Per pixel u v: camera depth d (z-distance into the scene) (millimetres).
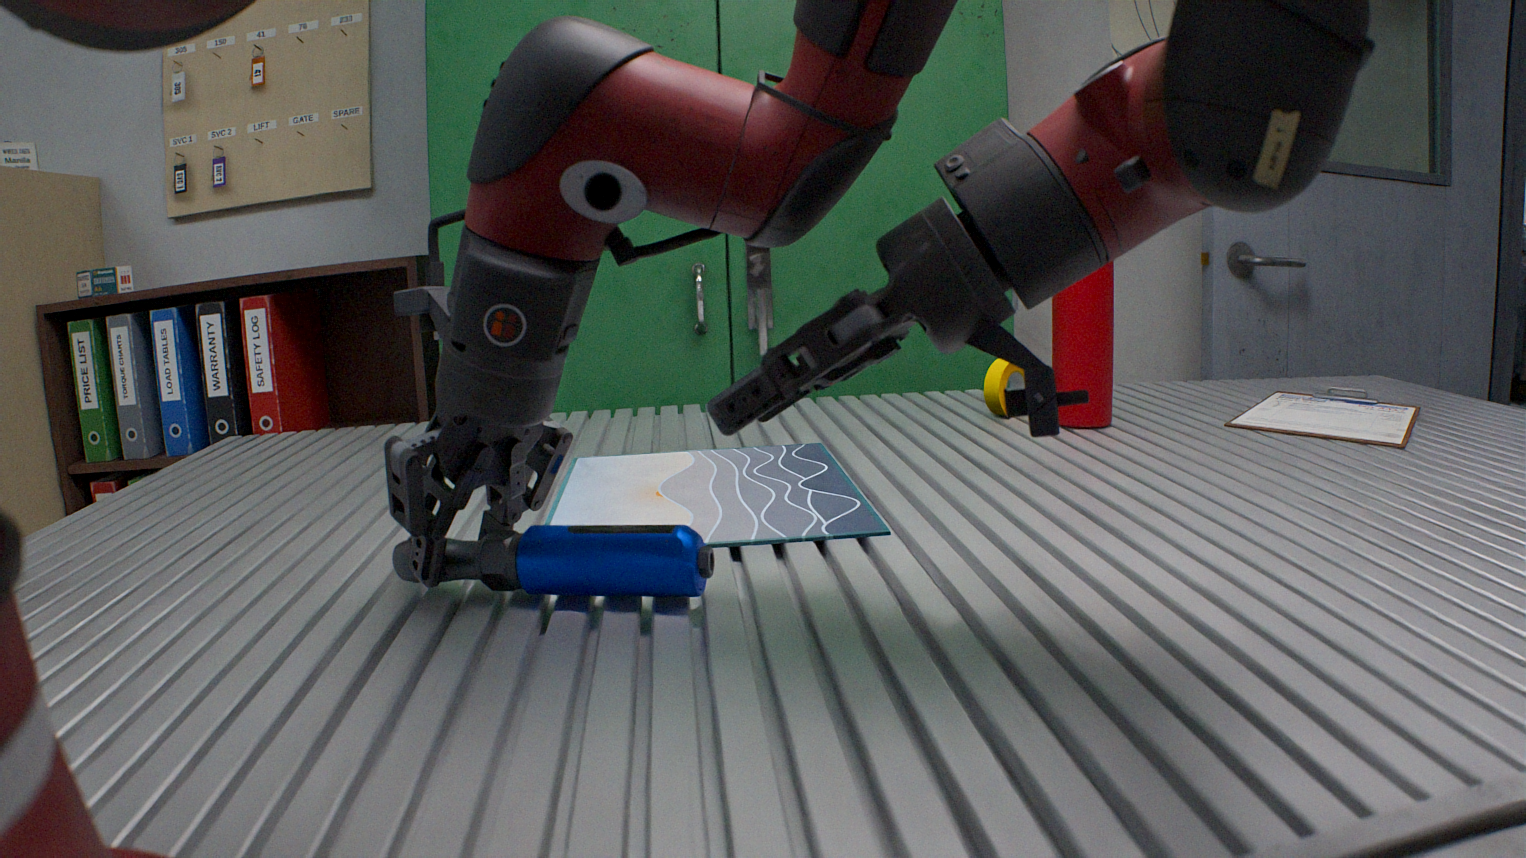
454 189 1371
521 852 328
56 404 1520
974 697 444
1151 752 382
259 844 329
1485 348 1750
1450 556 561
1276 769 345
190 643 513
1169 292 1985
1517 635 435
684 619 554
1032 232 459
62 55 1637
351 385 1847
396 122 1763
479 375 522
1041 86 1864
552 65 453
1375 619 477
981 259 470
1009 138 490
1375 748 346
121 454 1618
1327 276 1657
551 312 489
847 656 495
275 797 355
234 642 518
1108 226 455
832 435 1069
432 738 414
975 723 439
